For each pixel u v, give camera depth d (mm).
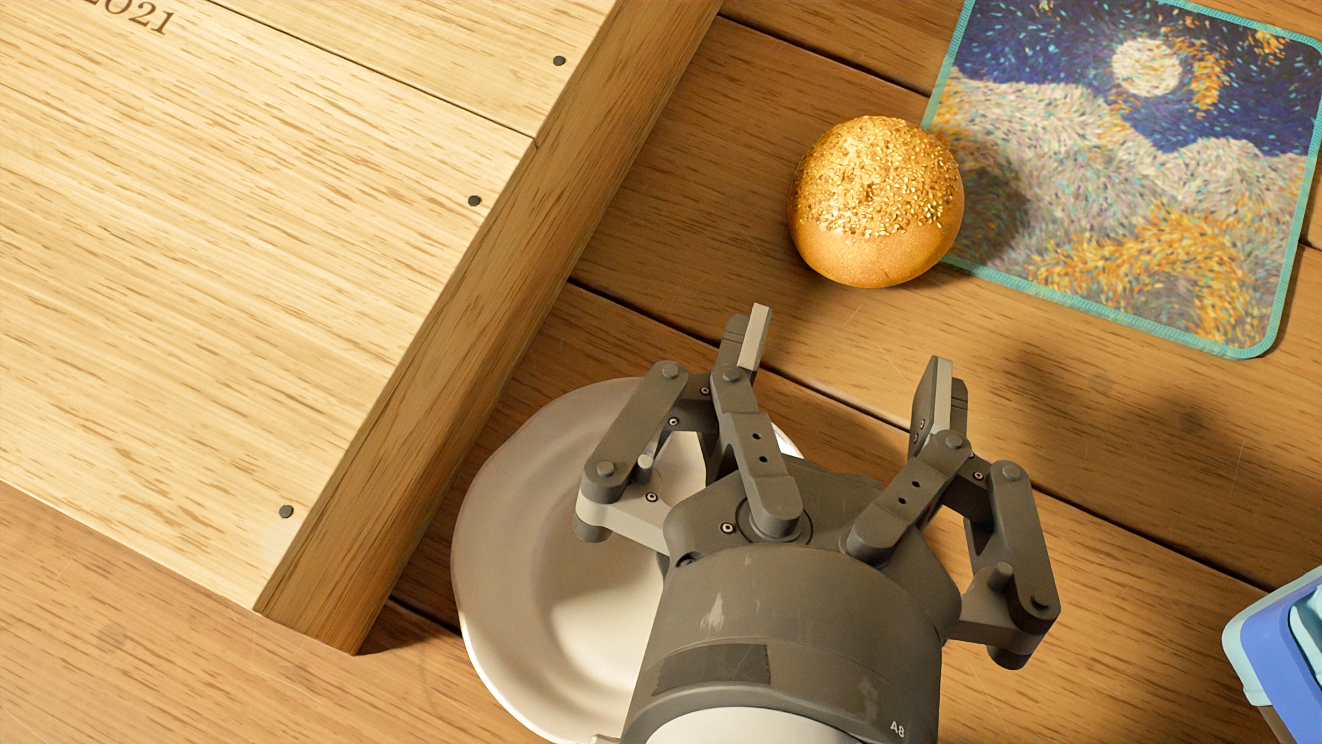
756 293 499
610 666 435
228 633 456
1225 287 491
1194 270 494
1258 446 472
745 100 532
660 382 358
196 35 415
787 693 255
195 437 364
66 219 391
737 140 525
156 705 447
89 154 400
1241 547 458
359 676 449
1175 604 451
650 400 351
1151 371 483
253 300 380
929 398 380
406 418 396
